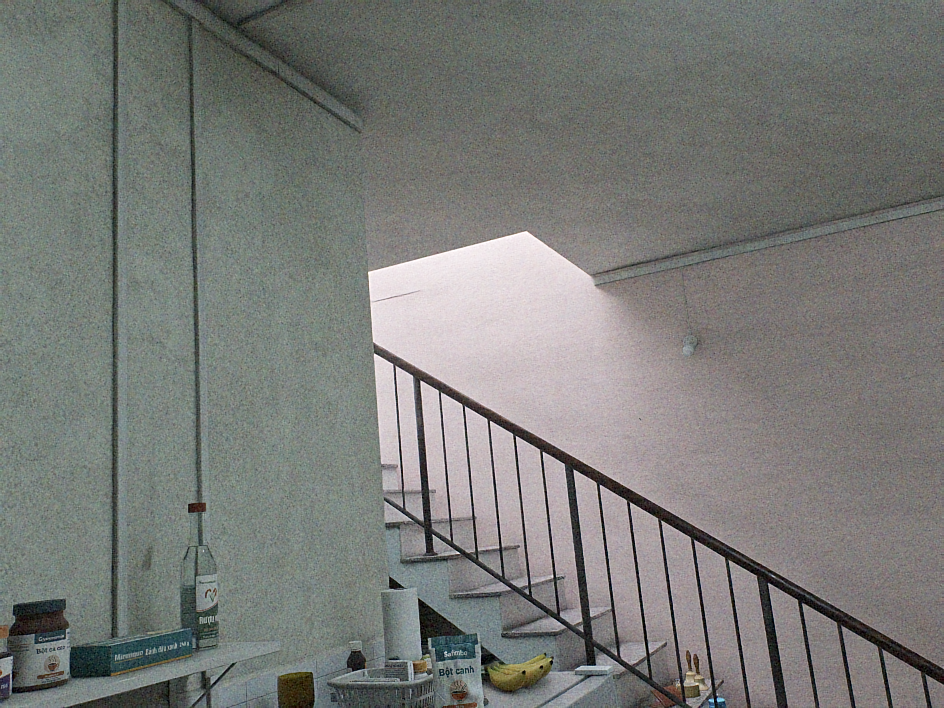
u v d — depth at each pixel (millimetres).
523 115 2805
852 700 3110
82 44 1719
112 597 1550
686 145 3154
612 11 2270
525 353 4858
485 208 3597
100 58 1756
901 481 3868
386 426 5233
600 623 4163
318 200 2401
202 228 1925
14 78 1558
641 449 4456
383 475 4960
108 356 1639
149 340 1740
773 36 2465
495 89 2621
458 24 2265
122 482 1600
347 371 2380
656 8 2274
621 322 4614
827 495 4004
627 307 4611
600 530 4493
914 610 3767
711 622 4161
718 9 2305
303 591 2039
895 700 3749
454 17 2232
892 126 3152
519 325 4903
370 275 5461
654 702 3686
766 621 3277
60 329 1552
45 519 1457
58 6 1681
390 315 5345
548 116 2828
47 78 1626
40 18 1636
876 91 2863
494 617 3778
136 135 1810
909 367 3923
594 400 4619
